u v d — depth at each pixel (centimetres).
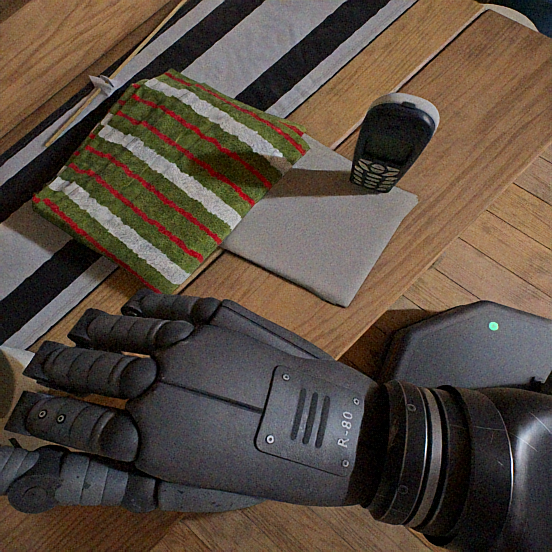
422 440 13.3
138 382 12.9
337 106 39.3
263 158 35.3
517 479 12.9
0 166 40.9
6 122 40.8
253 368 14.0
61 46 39.1
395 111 25.3
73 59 41.1
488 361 88.2
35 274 37.4
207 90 38.6
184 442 12.2
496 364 87.9
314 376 14.8
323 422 13.8
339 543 103.6
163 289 34.0
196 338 14.1
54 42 38.3
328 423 13.9
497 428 13.4
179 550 106.4
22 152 41.1
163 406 12.5
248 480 12.7
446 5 41.2
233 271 35.8
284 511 106.6
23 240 38.4
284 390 13.9
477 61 39.2
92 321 16.1
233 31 42.7
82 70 42.8
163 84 38.9
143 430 12.2
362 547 102.9
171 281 33.8
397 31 40.9
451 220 35.3
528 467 13.1
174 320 16.4
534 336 88.7
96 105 41.8
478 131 37.3
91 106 41.8
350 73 40.1
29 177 40.2
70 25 38.3
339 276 34.6
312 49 41.2
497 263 118.5
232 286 35.5
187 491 13.1
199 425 12.5
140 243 33.7
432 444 13.3
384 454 13.6
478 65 39.1
